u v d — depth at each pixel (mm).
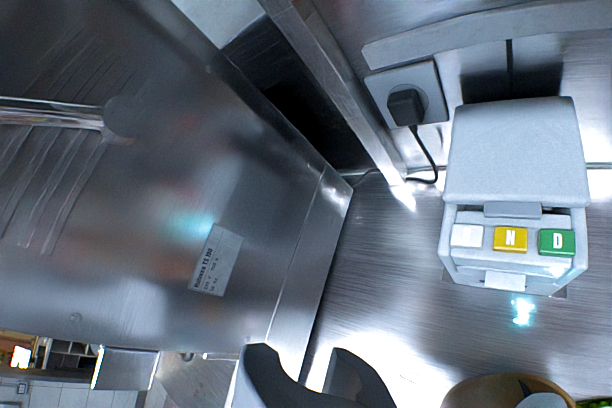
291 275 323
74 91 113
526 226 177
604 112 202
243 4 216
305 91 300
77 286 128
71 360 2323
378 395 127
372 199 429
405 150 370
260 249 276
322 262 378
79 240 129
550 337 235
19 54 78
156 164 173
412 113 256
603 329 211
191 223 205
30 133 95
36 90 92
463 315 289
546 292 234
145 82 152
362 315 352
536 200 168
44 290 109
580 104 207
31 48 83
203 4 216
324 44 207
